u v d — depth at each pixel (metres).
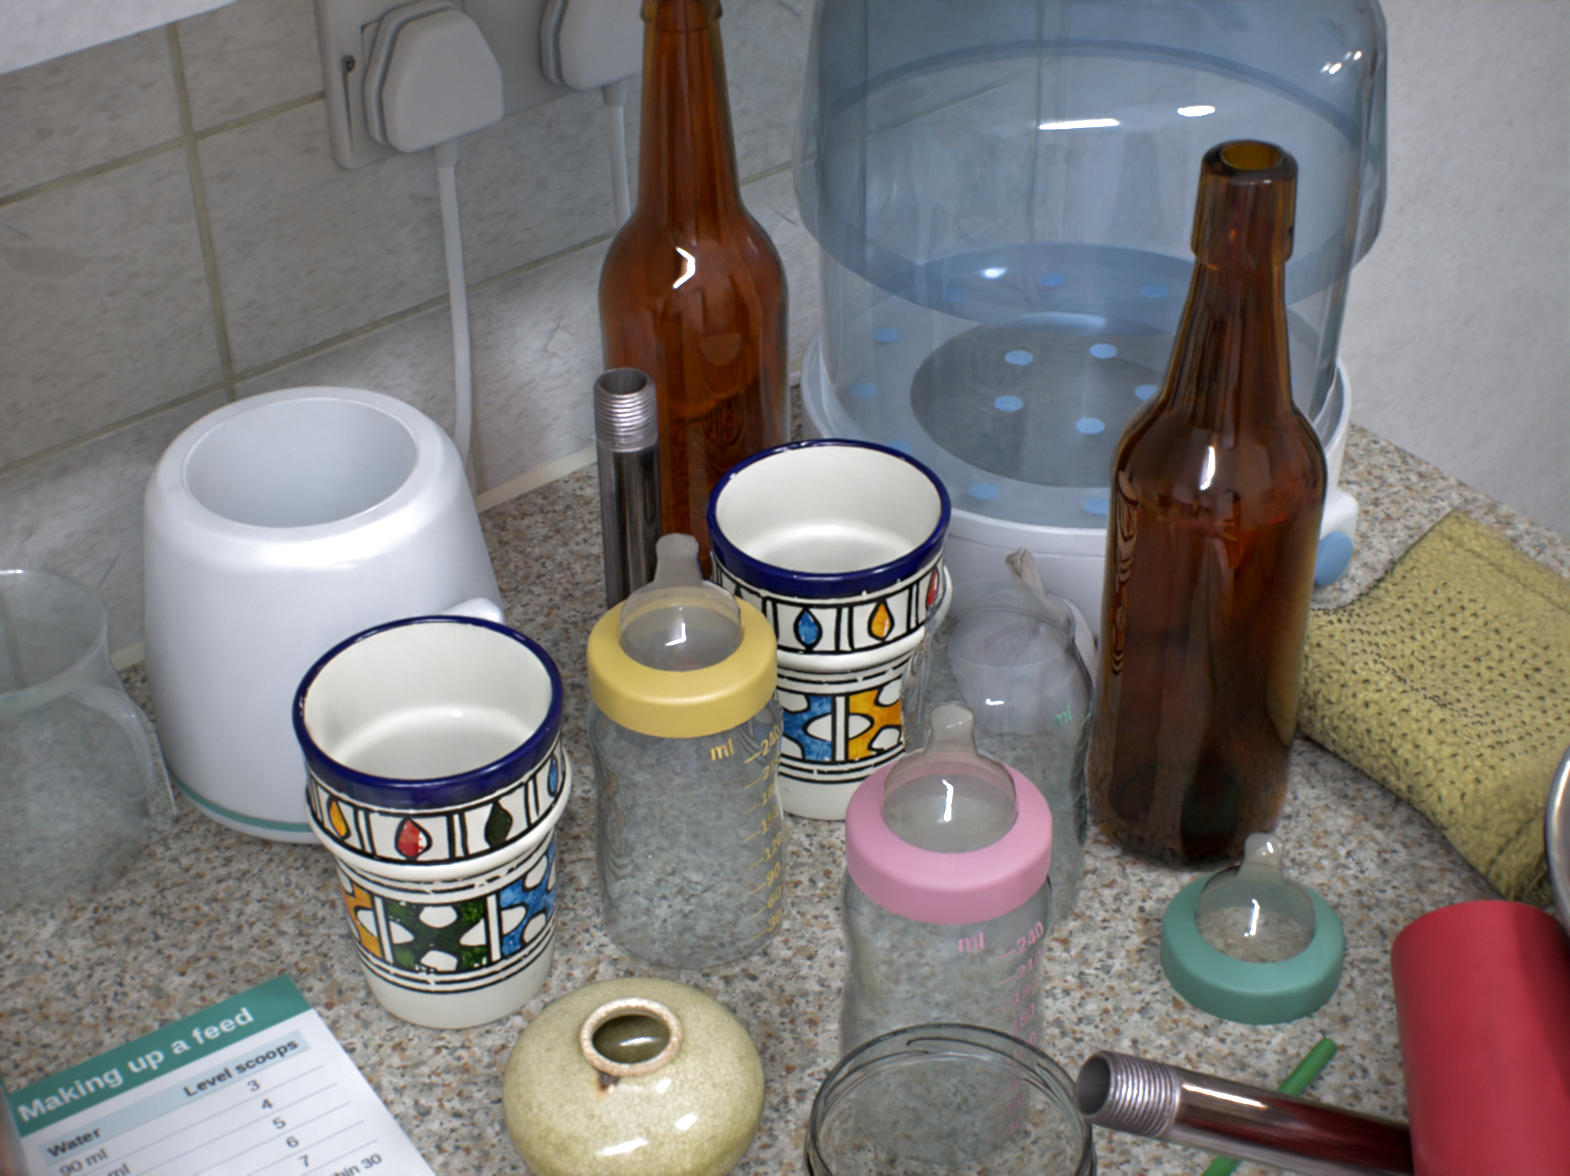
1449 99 1.618
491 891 0.820
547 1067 0.789
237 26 0.920
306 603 0.869
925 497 0.910
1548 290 1.801
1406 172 1.625
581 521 1.089
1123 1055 0.732
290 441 0.942
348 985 0.876
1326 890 0.908
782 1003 0.867
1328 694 0.941
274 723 0.891
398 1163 0.814
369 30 0.944
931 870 0.743
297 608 0.870
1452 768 0.907
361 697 0.846
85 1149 0.819
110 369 0.953
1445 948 0.762
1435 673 0.970
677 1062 0.784
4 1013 0.868
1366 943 0.887
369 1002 0.870
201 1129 0.826
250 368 0.992
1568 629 0.987
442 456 0.904
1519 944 0.758
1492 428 1.839
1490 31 1.612
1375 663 0.946
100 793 0.956
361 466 0.948
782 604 0.872
